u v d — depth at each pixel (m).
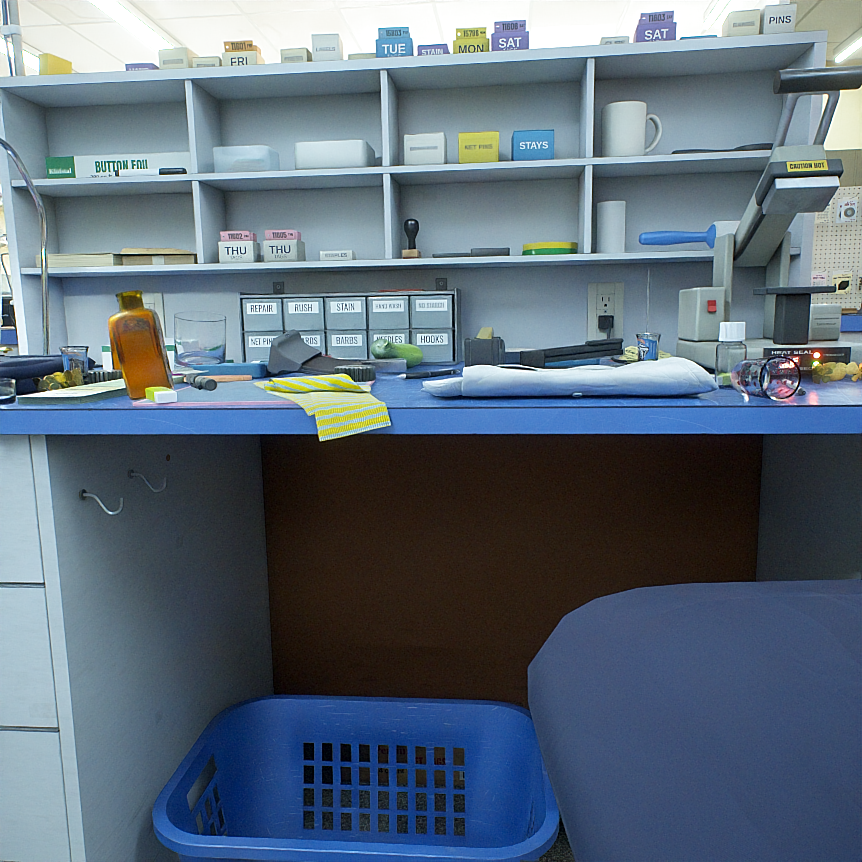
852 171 4.275
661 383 0.802
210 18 4.858
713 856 0.278
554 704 0.405
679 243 1.357
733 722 0.361
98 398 0.911
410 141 1.380
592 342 1.196
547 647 0.463
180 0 4.578
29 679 0.920
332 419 0.790
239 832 1.291
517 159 1.378
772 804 0.302
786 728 0.355
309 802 1.483
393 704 1.332
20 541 0.891
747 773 0.322
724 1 4.510
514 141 1.373
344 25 5.006
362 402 0.805
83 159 1.492
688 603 0.507
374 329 1.412
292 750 1.350
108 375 1.110
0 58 5.557
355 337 1.414
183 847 0.991
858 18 5.097
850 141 6.036
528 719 1.273
